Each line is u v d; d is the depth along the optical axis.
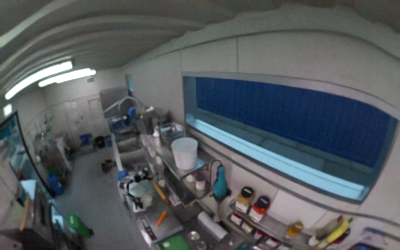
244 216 0.582
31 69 0.403
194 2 0.366
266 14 0.389
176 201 1.216
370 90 0.156
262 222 0.519
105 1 0.234
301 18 0.274
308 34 0.302
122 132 2.675
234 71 0.587
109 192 2.069
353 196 0.174
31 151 1.027
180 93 1.021
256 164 0.591
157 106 1.527
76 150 3.114
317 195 0.338
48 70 0.632
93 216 1.396
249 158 0.616
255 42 0.467
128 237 1.238
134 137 2.644
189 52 0.818
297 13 0.277
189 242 0.782
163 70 1.186
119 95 2.753
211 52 0.670
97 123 3.732
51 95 2.494
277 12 0.354
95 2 0.216
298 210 0.409
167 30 0.724
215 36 0.566
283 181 0.478
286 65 0.397
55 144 2.078
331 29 0.211
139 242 1.200
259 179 0.588
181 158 0.713
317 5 0.223
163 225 0.868
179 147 0.735
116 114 2.788
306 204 0.377
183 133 0.919
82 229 0.844
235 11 0.467
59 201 1.256
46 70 0.614
